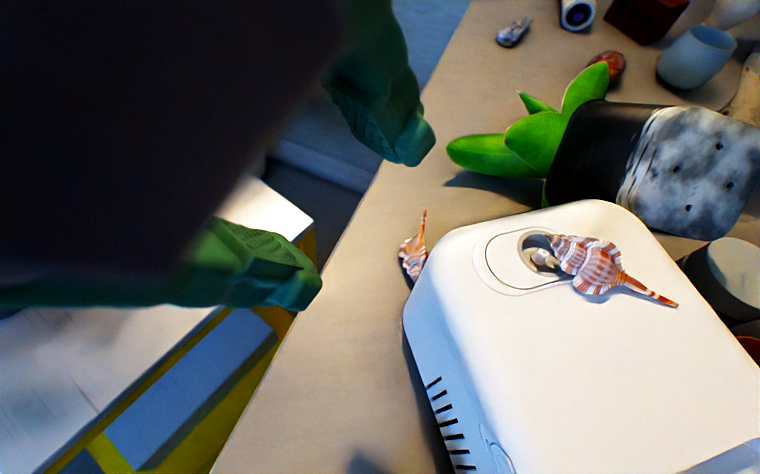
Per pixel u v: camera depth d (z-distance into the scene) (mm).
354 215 331
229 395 924
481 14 535
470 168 354
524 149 300
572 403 159
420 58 949
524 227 205
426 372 235
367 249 314
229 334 905
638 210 221
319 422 242
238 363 871
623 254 202
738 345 180
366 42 89
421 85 1009
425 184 357
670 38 543
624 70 455
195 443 865
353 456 234
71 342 392
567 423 154
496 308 179
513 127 296
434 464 235
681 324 183
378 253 312
